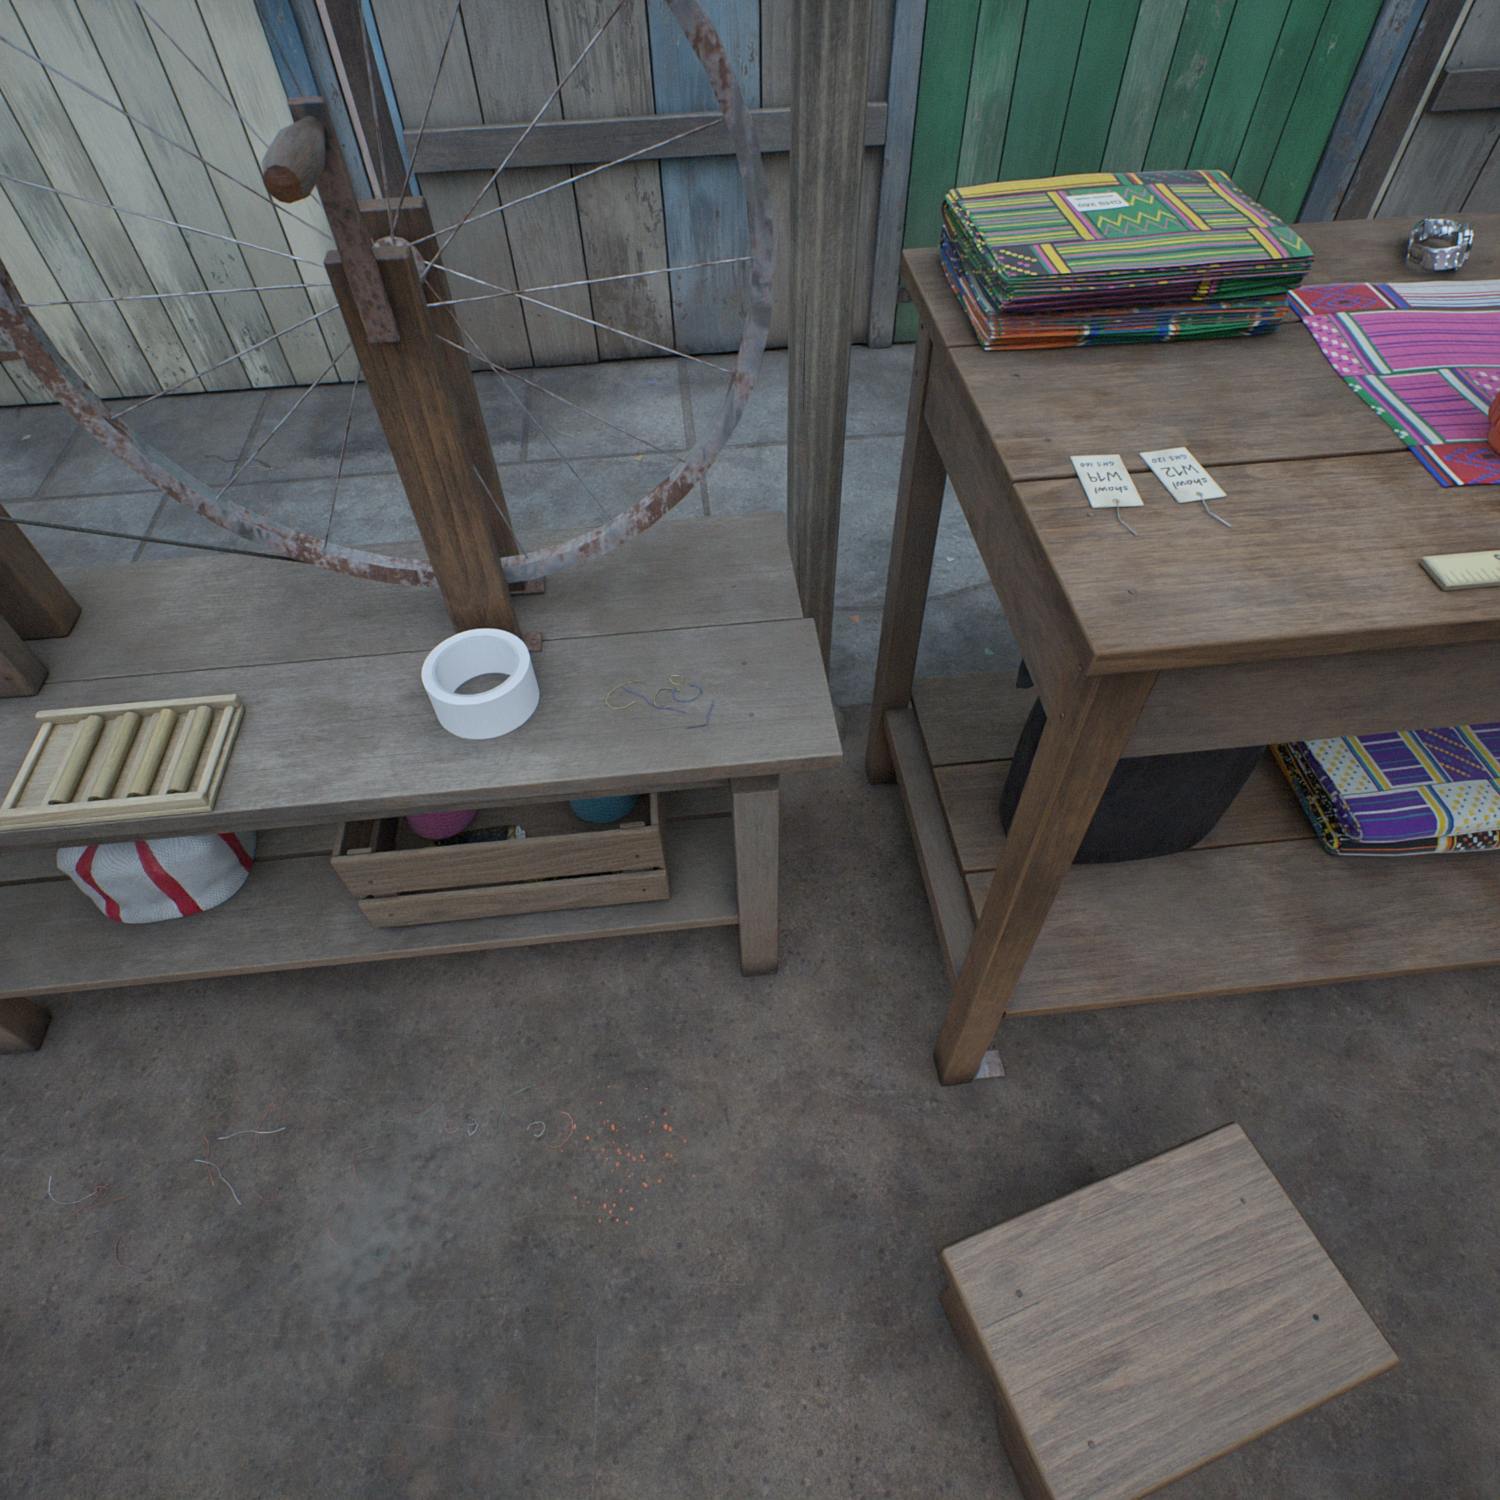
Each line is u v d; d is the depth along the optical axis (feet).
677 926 3.768
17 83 5.803
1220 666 2.008
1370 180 7.114
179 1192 3.633
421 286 2.270
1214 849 3.762
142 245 6.565
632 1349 3.273
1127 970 3.438
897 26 6.012
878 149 6.604
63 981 3.637
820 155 2.865
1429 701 2.181
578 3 5.805
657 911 3.781
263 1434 3.140
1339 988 4.069
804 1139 3.711
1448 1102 3.752
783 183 6.712
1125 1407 2.447
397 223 2.383
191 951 3.709
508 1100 3.833
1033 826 2.439
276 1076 3.916
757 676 3.062
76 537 6.285
